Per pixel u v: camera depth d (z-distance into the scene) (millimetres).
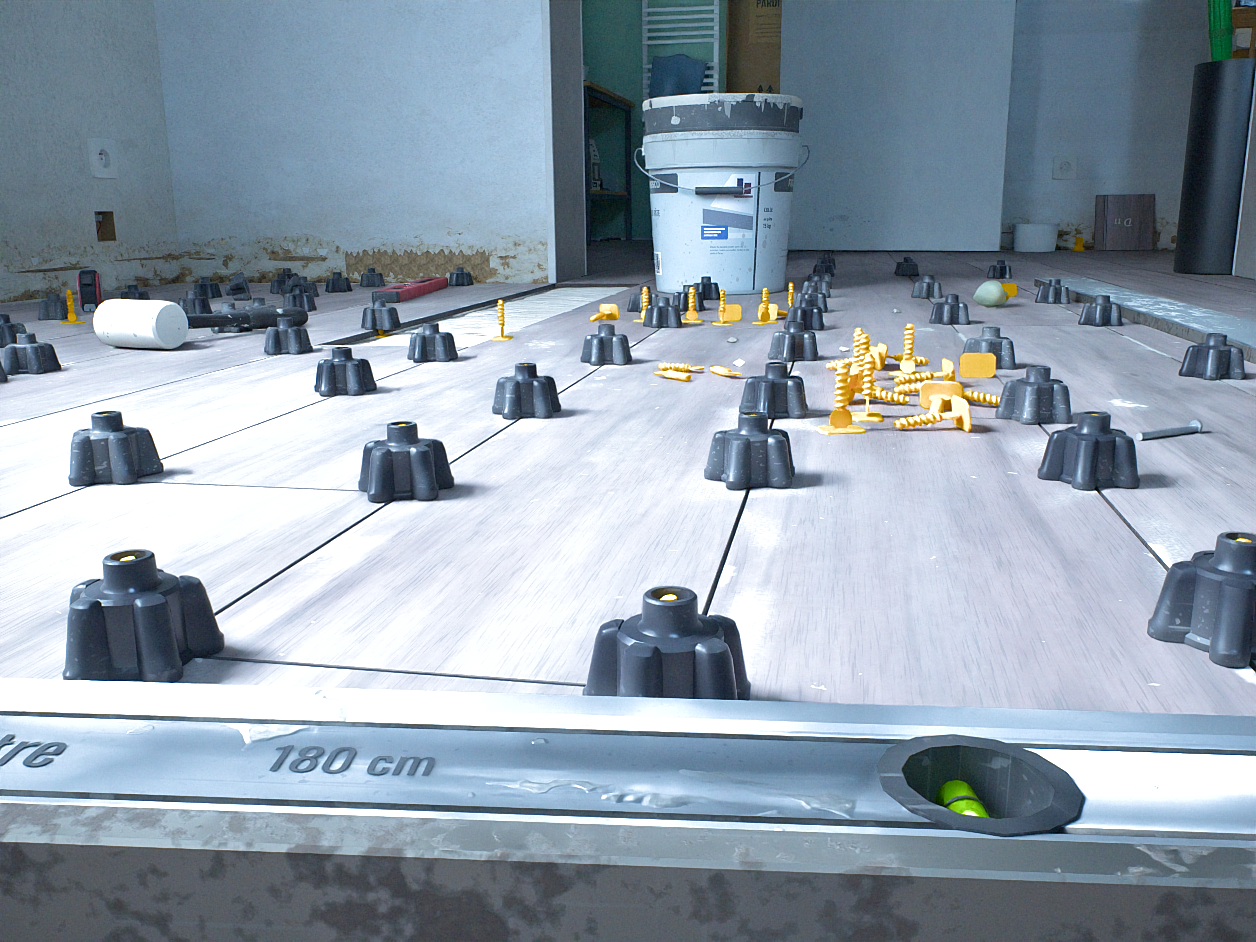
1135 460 649
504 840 195
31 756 225
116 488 678
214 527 591
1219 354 1043
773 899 190
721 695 343
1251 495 633
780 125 2088
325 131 2584
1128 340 1362
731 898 190
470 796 212
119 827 198
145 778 218
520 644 427
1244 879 186
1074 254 3770
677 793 214
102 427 692
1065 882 186
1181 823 205
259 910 196
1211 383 1029
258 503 639
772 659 410
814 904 190
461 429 850
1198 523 578
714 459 677
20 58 2185
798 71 4125
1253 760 229
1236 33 4718
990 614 453
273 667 408
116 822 200
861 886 189
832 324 1588
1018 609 458
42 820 200
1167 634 421
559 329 1561
